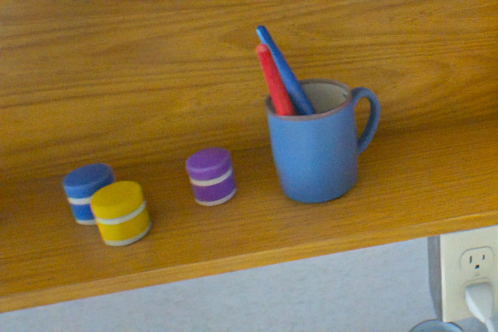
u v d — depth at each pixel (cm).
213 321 75.2
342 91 56.1
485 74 66.8
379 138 64.9
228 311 75.2
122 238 49.1
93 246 49.5
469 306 55.5
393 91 64.8
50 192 56.8
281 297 76.3
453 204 53.8
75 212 51.6
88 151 59.2
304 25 59.3
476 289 55.8
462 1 62.4
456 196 54.9
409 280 80.4
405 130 66.4
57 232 51.3
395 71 63.9
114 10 54.4
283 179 53.7
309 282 76.4
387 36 62.0
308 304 77.9
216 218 52.6
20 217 53.3
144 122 59.4
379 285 79.5
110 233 48.7
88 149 59.2
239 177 58.5
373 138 64.9
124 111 58.5
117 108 58.2
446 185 56.5
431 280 59.4
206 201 53.9
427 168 59.3
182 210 53.8
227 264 48.2
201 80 59.1
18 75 54.7
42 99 56.1
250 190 56.4
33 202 55.4
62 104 56.7
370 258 77.2
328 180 53.2
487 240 54.9
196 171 52.5
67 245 49.7
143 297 71.2
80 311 69.9
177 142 61.1
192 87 59.1
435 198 54.7
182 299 72.7
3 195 56.5
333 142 52.0
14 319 68.2
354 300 79.5
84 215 51.5
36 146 57.8
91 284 45.9
